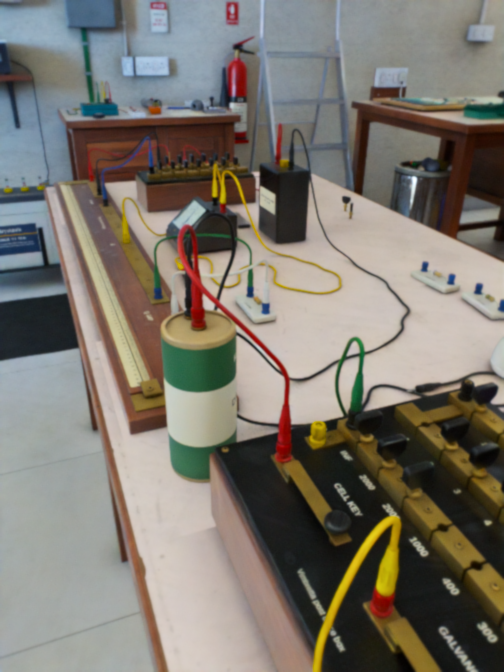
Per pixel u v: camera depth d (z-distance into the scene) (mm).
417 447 455
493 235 3747
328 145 2957
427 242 1155
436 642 308
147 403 601
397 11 3365
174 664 375
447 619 321
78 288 924
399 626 306
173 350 461
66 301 2732
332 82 3419
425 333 800
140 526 480
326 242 1146
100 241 1073
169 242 1133
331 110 3500
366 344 769
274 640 365
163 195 1311
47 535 1465
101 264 955
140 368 660
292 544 366
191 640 390
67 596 1308
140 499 508
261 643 389
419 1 3387
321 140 3568
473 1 3516
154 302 827
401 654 302
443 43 3572
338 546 366
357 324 822
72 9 2665
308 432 470
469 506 398
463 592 336
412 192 2736
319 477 422
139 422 584
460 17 3533
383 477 411
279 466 428
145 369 658
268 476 423
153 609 411
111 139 2657
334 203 1414
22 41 2740
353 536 373
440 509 395
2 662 1169
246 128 3244
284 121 3420
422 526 373
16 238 2697
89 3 2680
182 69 3069
